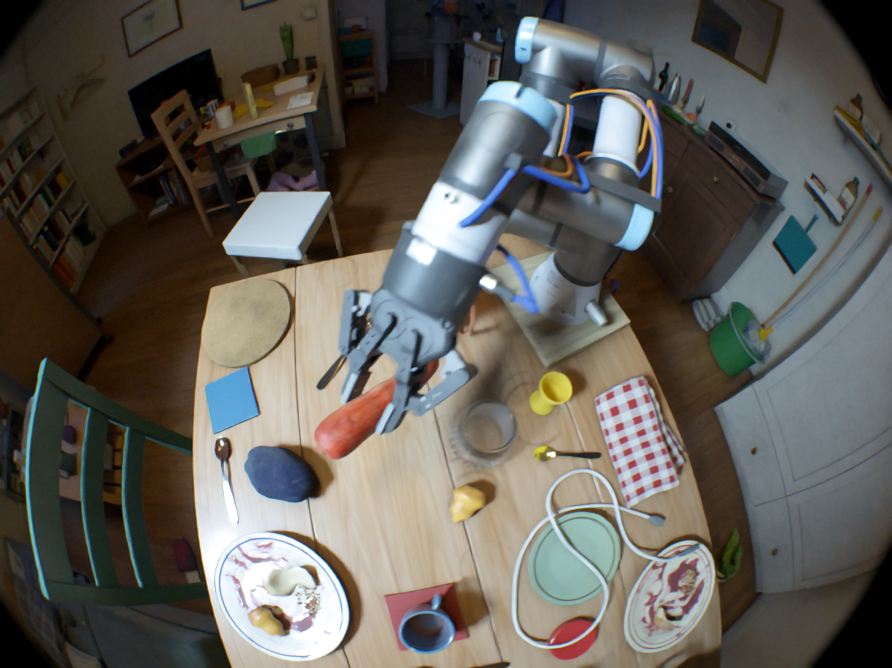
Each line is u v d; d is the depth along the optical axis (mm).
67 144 1062
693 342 1411
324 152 2278
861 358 319
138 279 1571
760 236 1072
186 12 891
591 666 234
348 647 268
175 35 1000
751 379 1277
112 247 1780
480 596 319
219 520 349
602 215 260
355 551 349
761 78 622
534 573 322
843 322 415
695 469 1047
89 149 1267
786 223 850
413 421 451
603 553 332
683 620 238
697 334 1440
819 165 521
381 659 261
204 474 383
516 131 190
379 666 254
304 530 359
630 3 1177
